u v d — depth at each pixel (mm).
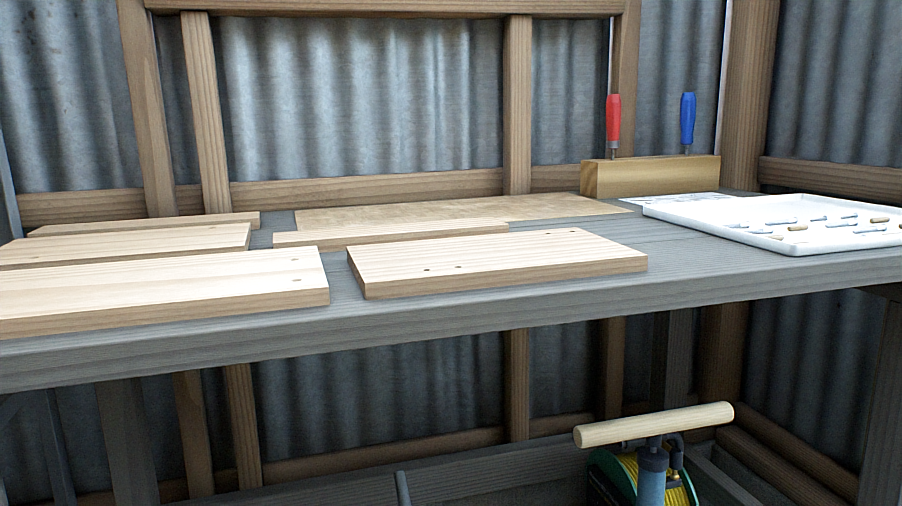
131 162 1145
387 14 1150
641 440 1215
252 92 1172
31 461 1211
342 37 1183
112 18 1085
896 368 835
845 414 1275
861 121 1178
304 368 1315
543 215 1009
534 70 1295
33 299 565
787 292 675
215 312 556
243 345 530
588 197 1194
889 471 859
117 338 510
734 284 653
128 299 557
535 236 772
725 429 1539
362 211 1100
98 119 1106
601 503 1253
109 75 1097
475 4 1150
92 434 1243
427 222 886
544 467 1345
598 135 1377
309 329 543
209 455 1253
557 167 1336
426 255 689
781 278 668
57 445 1100
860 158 1176
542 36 1296
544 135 1351
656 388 1400
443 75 1260
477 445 1448
